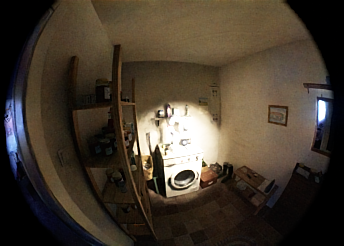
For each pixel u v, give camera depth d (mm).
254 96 1254
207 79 1995
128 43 1014
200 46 1194
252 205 891
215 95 2076
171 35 950
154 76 1757
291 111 639
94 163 432
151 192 1605
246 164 1434
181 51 1384
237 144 1705
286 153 690
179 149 1533
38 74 118
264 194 690
